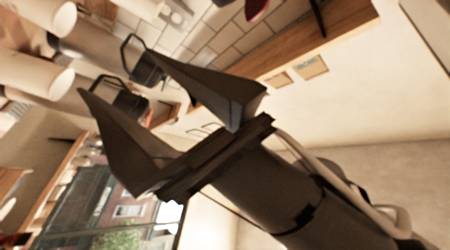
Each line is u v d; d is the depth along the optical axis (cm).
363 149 172.9
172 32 59.5
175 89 99.2
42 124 134.5
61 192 127.5
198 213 209.4
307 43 44.0
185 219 196.4
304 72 57.3
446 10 23.3
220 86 8.2
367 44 56.7
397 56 60.4
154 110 136.1
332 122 125.3
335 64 67.1
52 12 25.2
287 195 8.5
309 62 52.0
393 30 51.0
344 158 182.2
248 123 8.3
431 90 77.4
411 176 139.9
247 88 8.1
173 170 7.0
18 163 121.0
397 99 87.3
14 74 24.0
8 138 120.8
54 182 113.5
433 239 119.0
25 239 31.3
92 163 137.3
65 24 30.9
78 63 83.0
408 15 37.5
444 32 25.5
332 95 89.4
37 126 132.3
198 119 147.3
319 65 53.7
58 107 40.9
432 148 137.8
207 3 48.5
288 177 9.1
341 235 7.9
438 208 123.1
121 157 7.2
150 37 62.7
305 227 8.1
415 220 128.5
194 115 138.5
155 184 6.8
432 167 133.5
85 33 44.8
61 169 117.4
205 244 205.2
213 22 54.2
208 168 7.0
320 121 125.6
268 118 8.3
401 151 150.9
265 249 203.4
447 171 127.2
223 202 241.2
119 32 61.8
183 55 70.4
